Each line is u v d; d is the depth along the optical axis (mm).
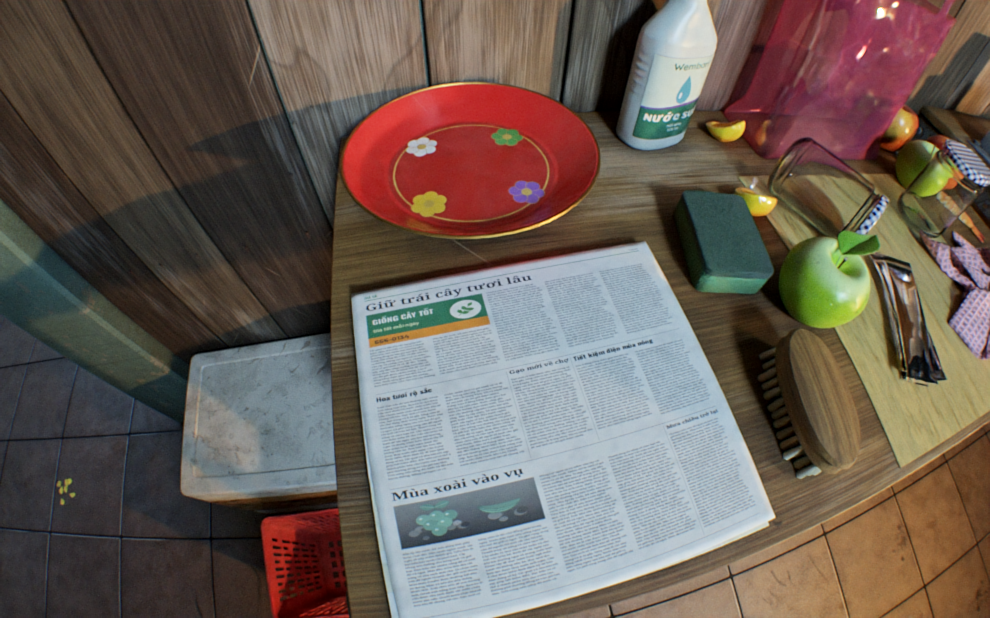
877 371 299
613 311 316
